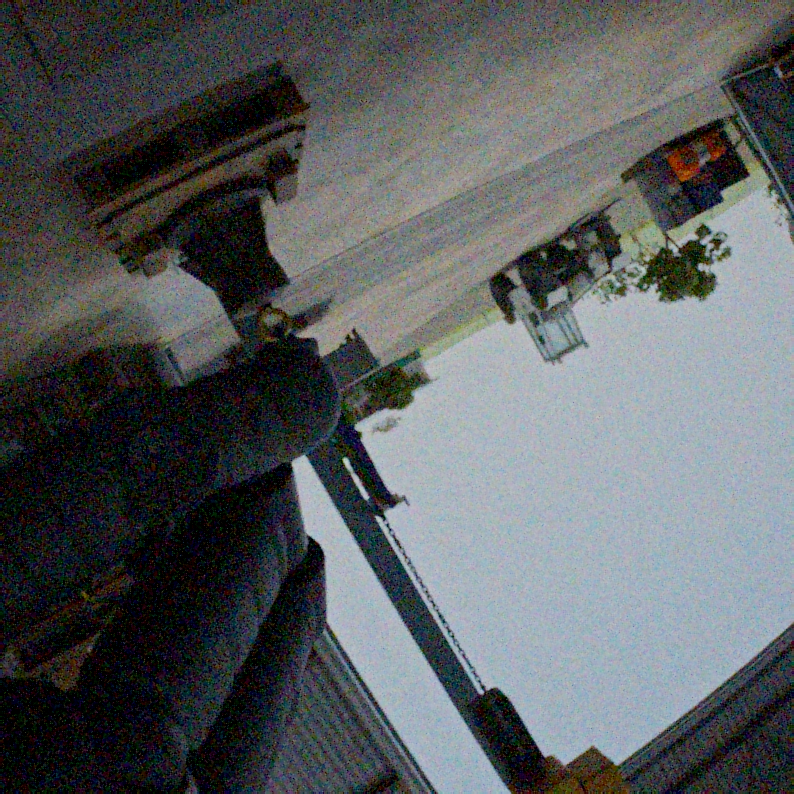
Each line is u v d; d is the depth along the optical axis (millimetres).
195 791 78
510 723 2487
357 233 4616
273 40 554
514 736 2371
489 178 5116
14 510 73
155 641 79
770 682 5356
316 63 1961
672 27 3370
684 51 4038
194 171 1943
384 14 607
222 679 85
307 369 97
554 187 7449
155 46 468
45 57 392
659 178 9148
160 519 82
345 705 4615
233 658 90
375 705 4749
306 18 545
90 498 77
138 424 82
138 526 82
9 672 4142
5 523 72
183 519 100
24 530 73
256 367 94
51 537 74
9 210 1747
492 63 2712
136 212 1938
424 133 3214
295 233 3768
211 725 92
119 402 82
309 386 96
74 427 4359
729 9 3479
